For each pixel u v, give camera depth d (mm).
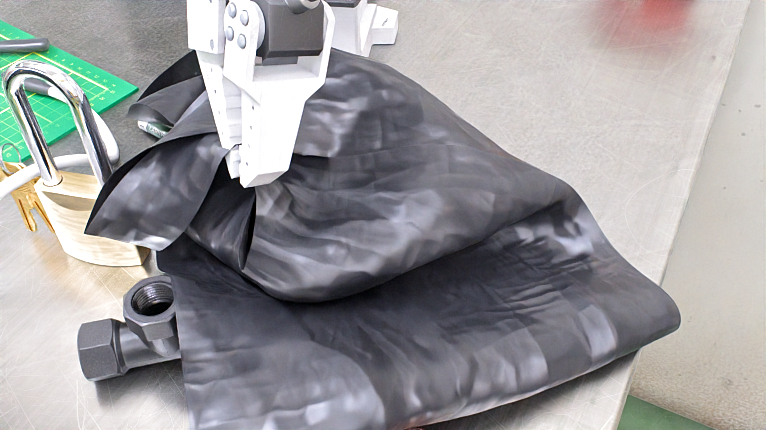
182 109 434
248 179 341
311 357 316
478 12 632
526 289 392
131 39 601
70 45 595
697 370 1202
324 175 397
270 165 335
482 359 333
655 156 494
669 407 1296
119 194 376
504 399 335
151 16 628
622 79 559
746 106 872
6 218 452
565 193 418
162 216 379
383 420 303
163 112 430
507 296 385
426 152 386
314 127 400
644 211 456
